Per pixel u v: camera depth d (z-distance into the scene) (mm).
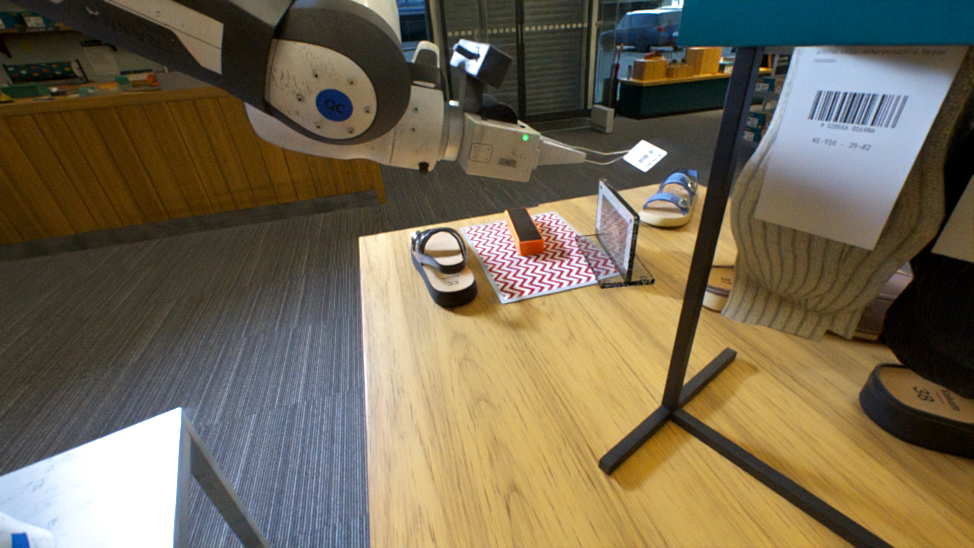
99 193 2668
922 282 286
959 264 266
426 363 494
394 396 452
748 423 397
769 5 192
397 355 509
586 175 3559
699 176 3376
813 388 430
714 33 214
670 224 758
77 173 2585
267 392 1567
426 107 403
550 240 751
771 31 195
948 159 259
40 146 2471
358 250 2561
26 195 2564
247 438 1390
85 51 3997
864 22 170
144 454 619
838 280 307
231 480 1259
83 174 2597
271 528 1128
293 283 2258
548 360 487
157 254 2674
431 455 387
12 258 2704
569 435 397
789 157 300
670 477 355
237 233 2897
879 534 308
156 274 2438
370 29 264
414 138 406
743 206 341
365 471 1260
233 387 1600
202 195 2846
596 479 357
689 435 390
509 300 594
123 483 580
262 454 1332
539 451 384
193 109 2602
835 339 491
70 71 3898
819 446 373
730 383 441
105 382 1664
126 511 544
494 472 368
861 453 365
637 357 483
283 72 260
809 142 288
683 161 3745
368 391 461
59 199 2622
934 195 254
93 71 4085
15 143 2432
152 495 562
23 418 1523
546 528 325
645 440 383
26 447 1409
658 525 322
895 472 348
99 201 2689
